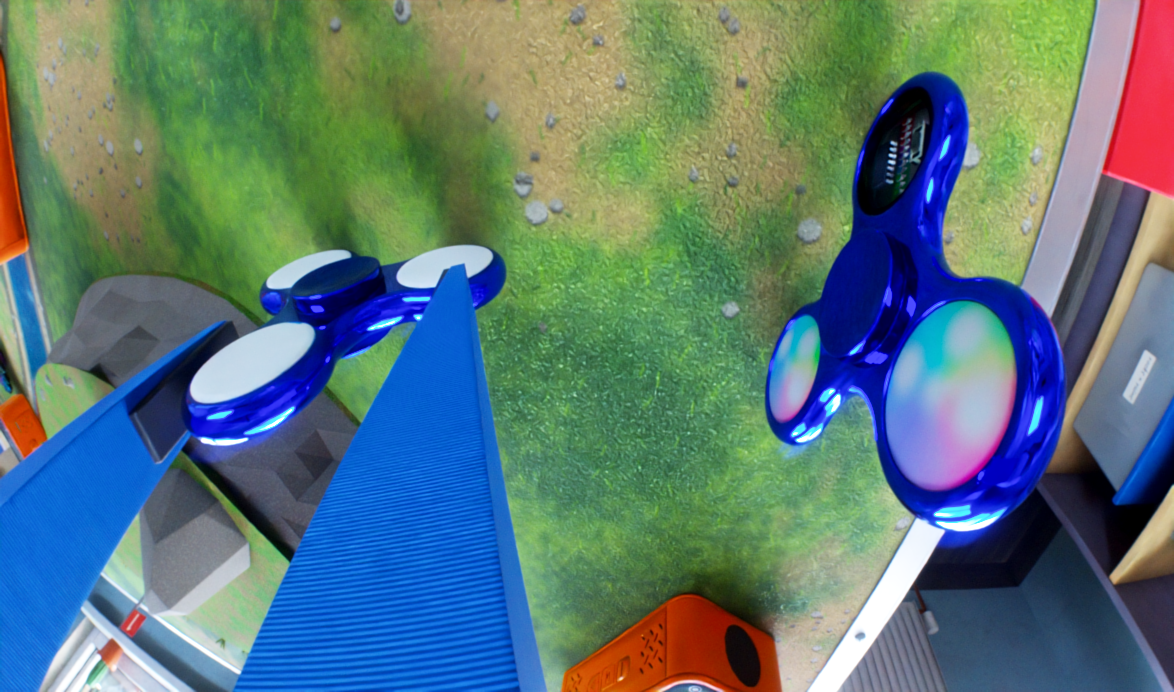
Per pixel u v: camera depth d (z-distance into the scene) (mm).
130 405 52
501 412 137
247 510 125
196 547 112
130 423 52
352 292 84
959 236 89
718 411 123
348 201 113
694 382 120
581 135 96
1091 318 821
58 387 124
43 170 130
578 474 143
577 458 140
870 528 134
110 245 140
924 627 1117
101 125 114
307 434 140
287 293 92
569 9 85
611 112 93
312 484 139
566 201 104
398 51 94
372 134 104
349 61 96
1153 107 126
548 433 137
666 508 144
